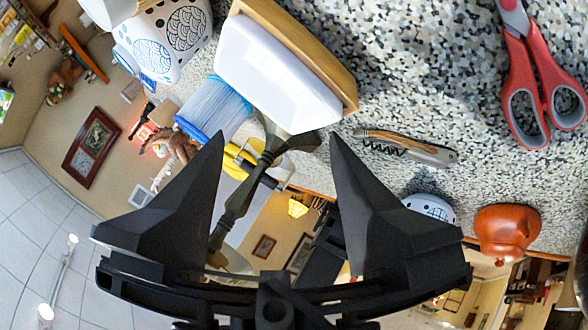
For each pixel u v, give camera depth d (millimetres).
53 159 812
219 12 165
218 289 58
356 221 86
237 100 306
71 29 574
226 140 312
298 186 672
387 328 2605
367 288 60
